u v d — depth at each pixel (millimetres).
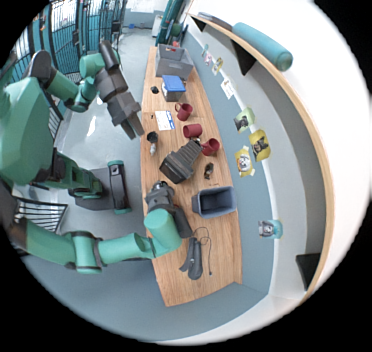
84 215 948
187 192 609
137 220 1168
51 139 244
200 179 665
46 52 107
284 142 357
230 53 594
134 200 1259
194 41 1073
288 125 336
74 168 503
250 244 435
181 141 729
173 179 550
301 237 199
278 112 375
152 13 3304
